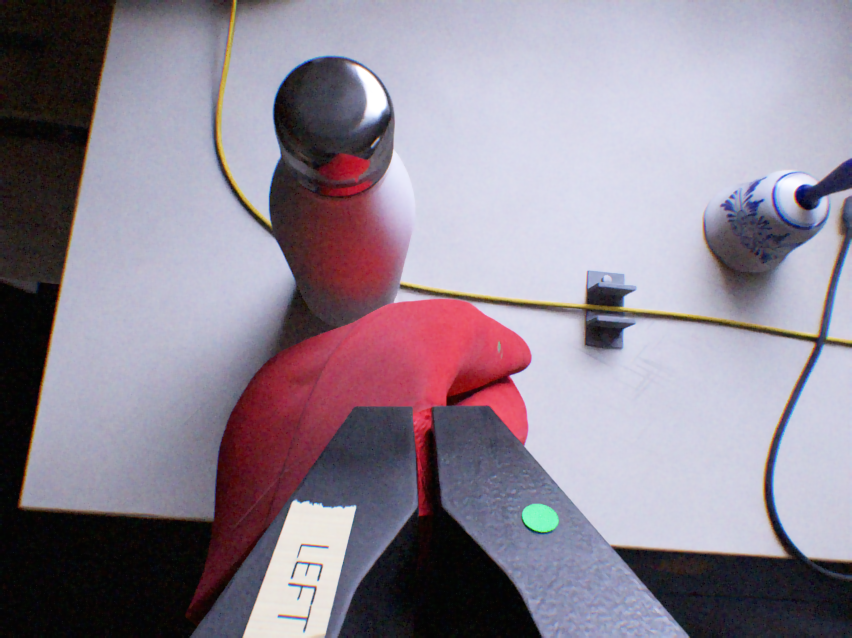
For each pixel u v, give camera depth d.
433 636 1.112
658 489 0.451
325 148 0.200
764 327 0.477
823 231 0.501
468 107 0.489
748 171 0.504
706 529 0.449
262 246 0.453
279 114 0.202
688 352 0.472
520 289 0.467
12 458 1.095
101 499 0.413
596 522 0.442
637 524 0.445
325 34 0.488
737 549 0.449
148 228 0.447
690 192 0.495
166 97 0.466
